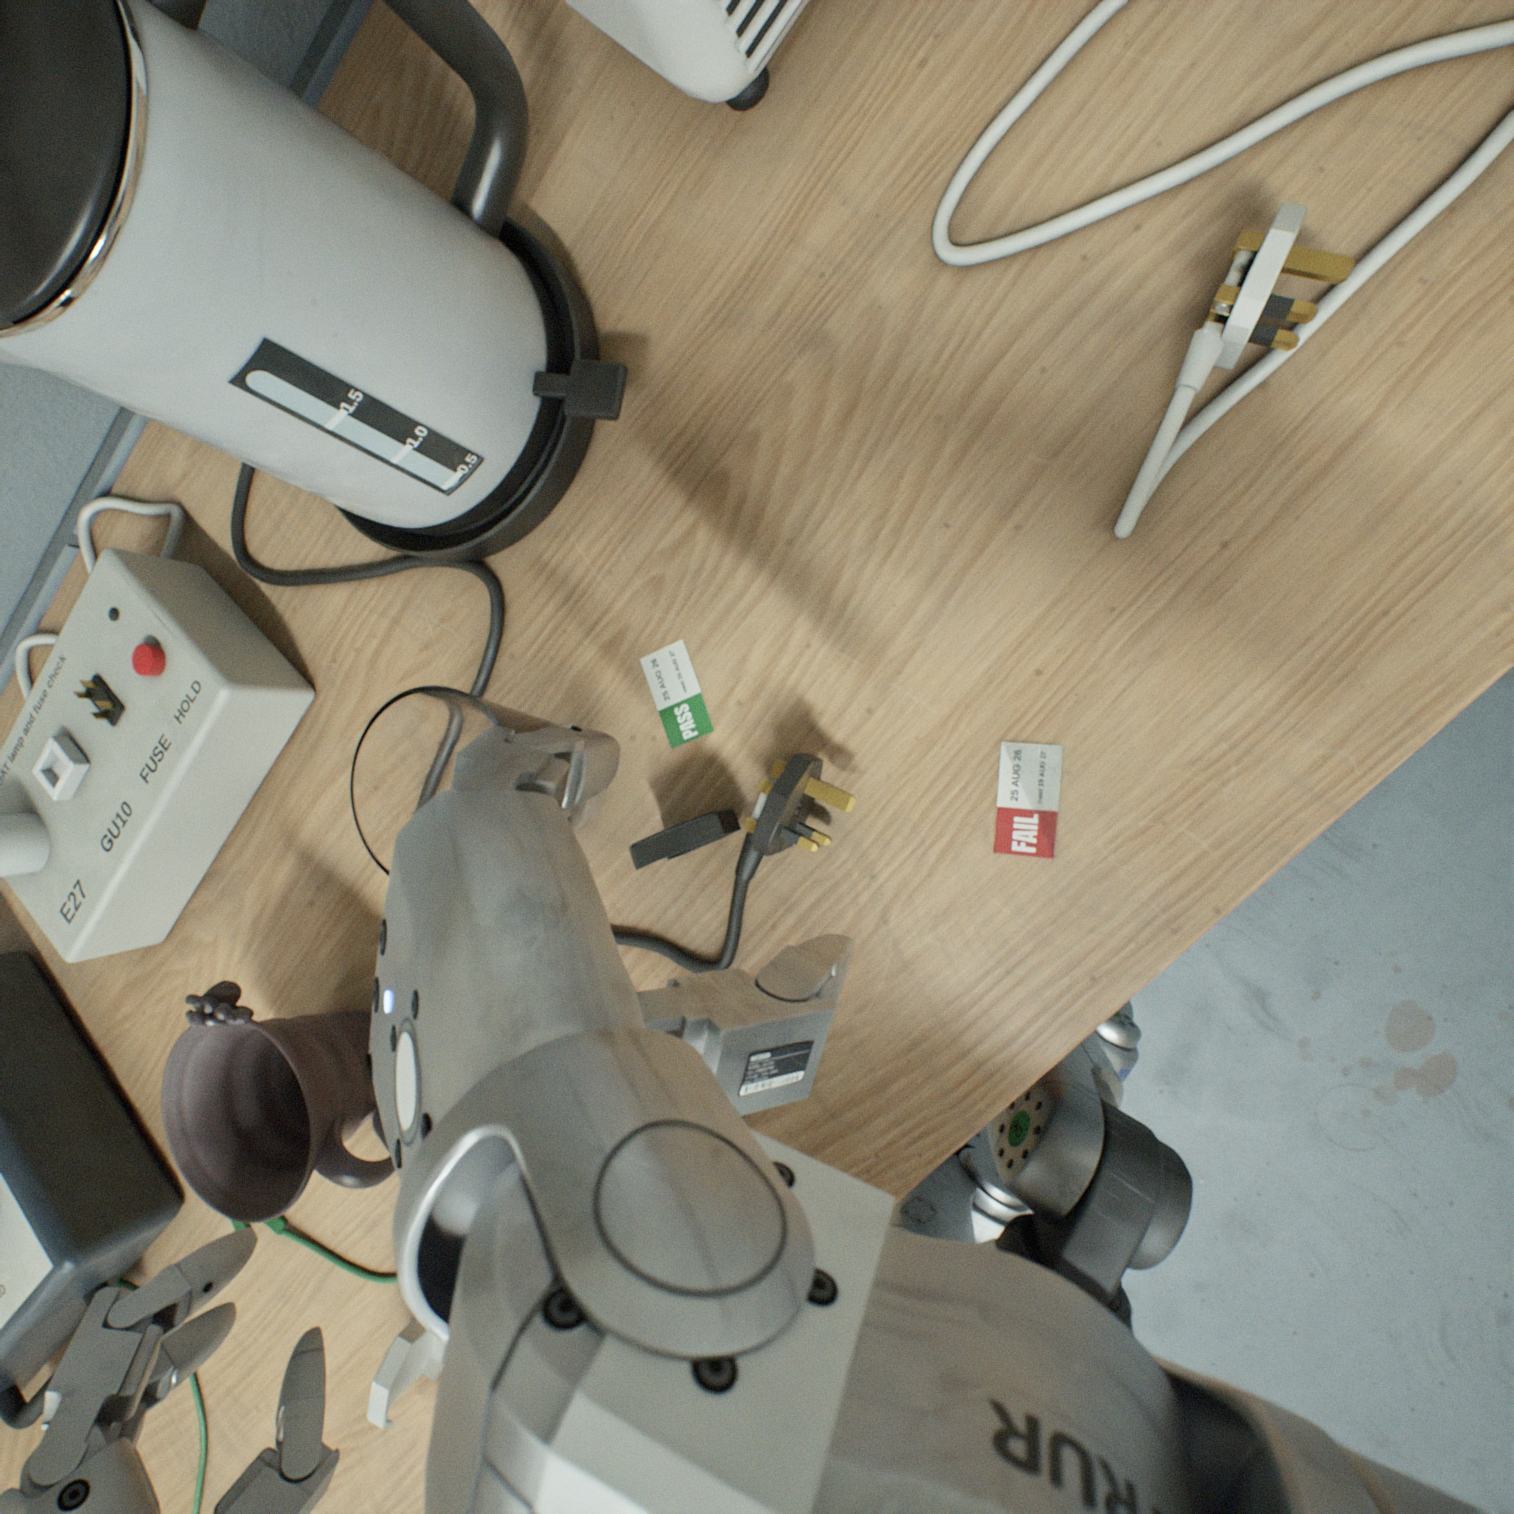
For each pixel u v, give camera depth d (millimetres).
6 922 609
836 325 385
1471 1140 1055
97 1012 578
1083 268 348
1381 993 1081
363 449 352
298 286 290
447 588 464
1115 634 349
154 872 497
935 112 366
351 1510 515
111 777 475
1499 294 302
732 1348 96
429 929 158
